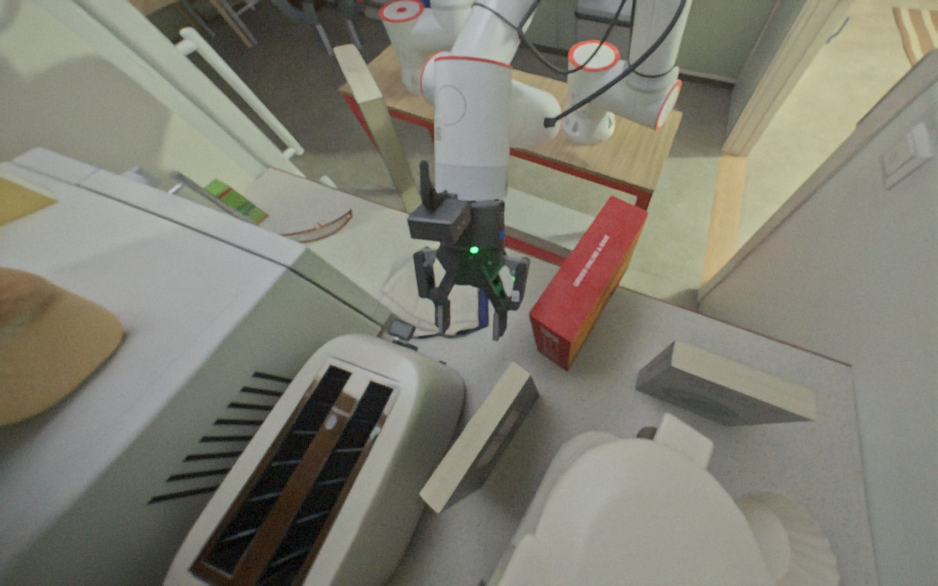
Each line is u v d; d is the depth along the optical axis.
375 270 0.687
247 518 0.361
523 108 0.387
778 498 0.447
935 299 0.473
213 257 0.406
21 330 0.295
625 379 0.569
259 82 2.498
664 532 0.231
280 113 2.312
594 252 0.461
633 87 0.721
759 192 1.864
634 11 0.664
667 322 0.617
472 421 0.356
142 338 0.358
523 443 0.525
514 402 0.380
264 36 2.824
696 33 2.066
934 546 0.401
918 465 0.435
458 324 0.605
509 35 0.465
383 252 0.709
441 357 0.595
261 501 0.371
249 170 0.836
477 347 0.602
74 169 0.488
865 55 2.482
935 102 0.581
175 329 0.362
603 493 0.244
